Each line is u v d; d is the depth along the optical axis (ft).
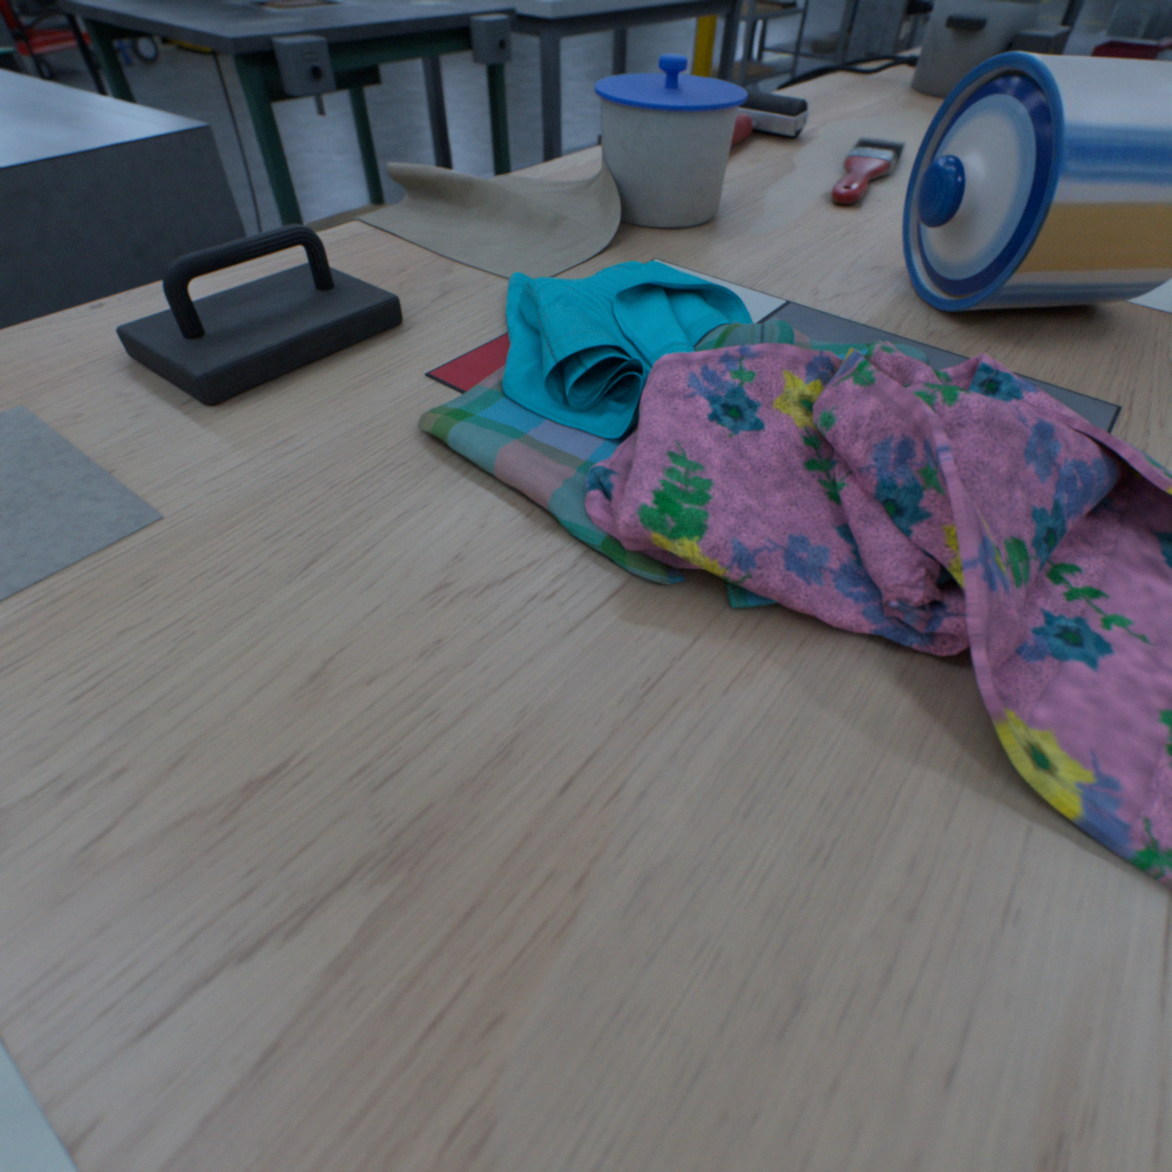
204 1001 0.584
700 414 1.045
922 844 0.703
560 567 0.970
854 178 2.202
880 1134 0.537
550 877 0.667
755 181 2.304
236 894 0.645
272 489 1.069
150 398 1.239
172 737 0.759
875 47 4.432
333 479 1.092
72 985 0.589
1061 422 1.001
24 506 1.016
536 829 0.700
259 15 5.384
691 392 1.066
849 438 0.932
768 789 0.740
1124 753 0.772
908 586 0.830
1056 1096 0.558
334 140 13.071
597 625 0.896
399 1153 0.519
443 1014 0.583
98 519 1.001
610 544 0.967
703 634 0.892
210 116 14.000
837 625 0.883
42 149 2.553
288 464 1.115
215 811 0.701
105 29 5.892
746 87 18.033
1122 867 0.694
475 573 0.955
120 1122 0.526
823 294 1.668
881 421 0.892
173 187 2.871
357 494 1.068
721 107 1.736
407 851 0.680
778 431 1.046
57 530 0.982
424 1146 0.522
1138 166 1.284
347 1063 0.557
